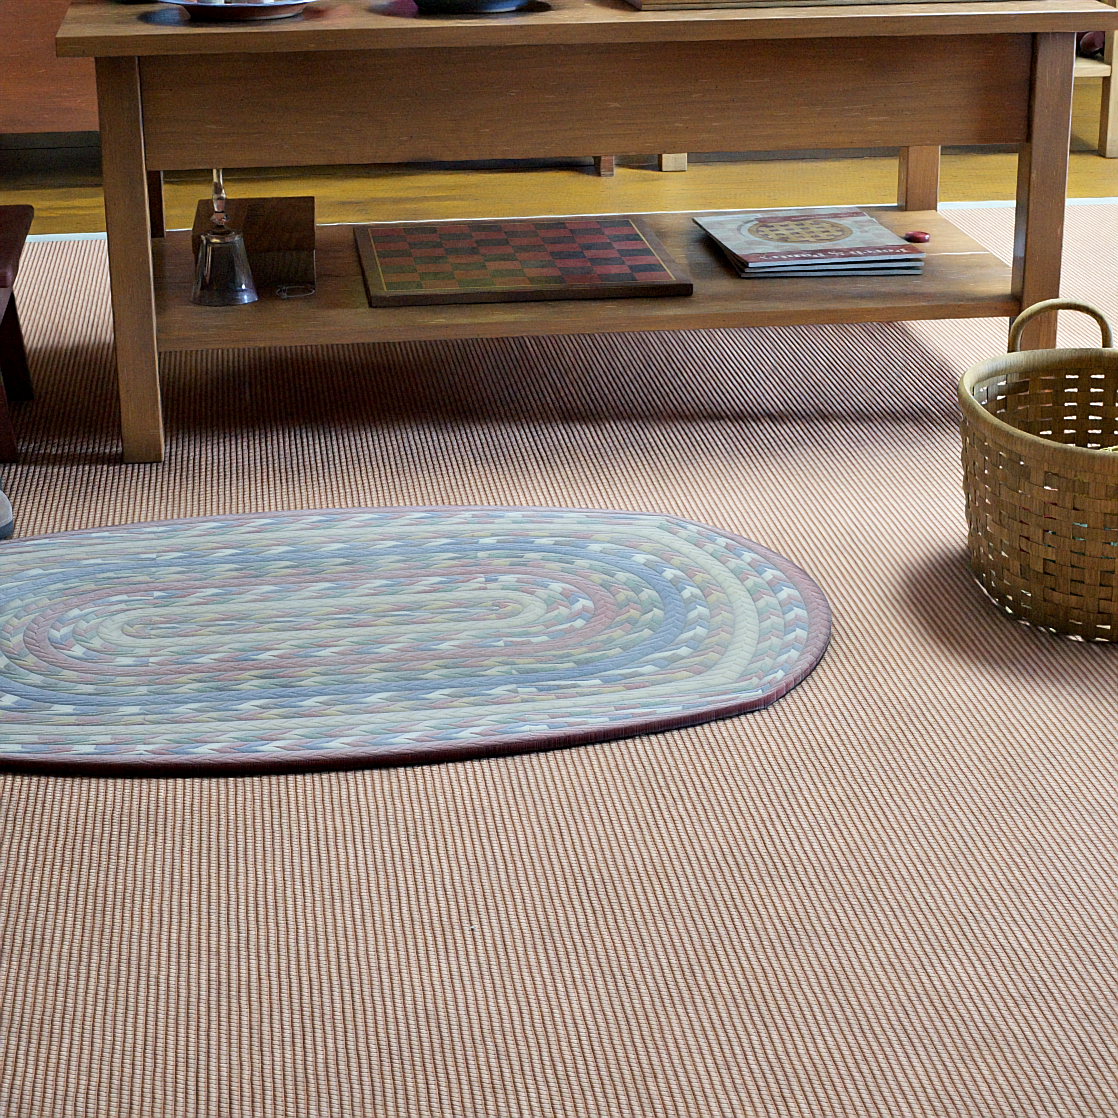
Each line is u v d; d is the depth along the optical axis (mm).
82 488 2516
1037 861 1712
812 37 2493
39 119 3951
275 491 2502
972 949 1594
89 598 2187
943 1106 1420
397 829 1767
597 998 1540
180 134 2488
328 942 1610
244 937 1617
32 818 1788
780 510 2433
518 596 2184
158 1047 1488
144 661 2046
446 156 2532
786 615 2135
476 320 2598
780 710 1965
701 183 4024
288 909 1654
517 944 1606
